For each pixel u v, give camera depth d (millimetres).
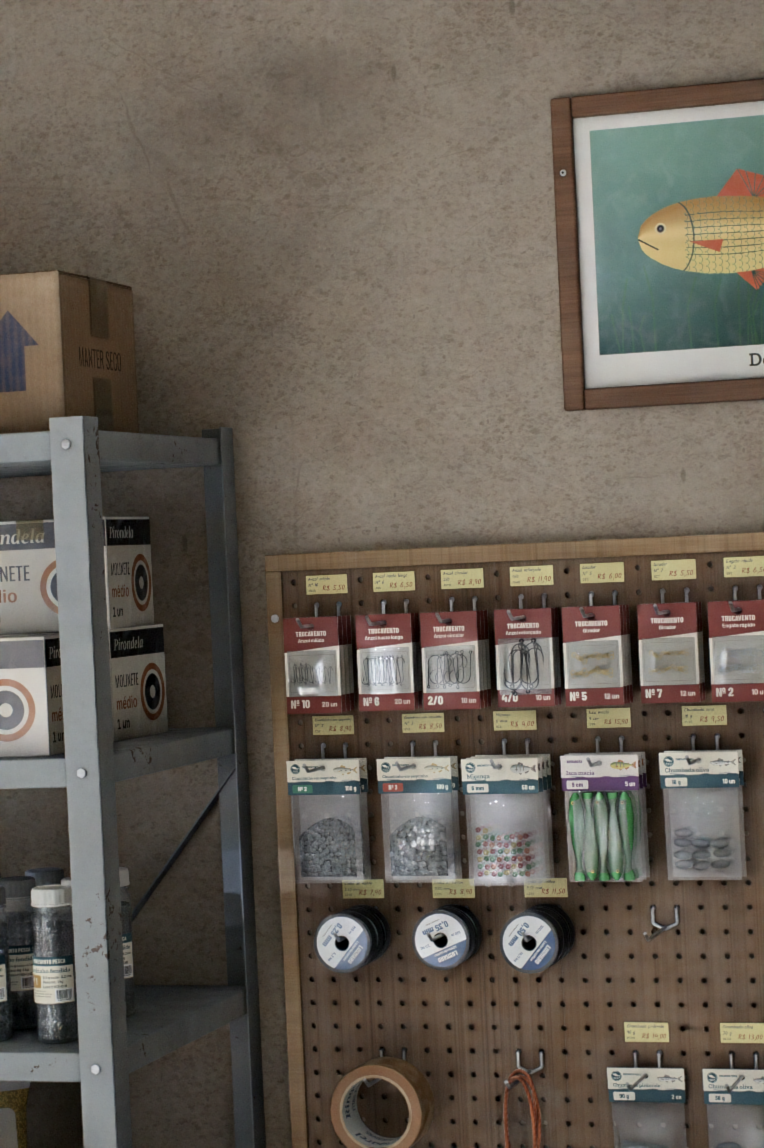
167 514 2989
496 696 2860
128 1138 2604
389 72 2900
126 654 2822
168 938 3001
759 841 2781
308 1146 2934
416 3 2889
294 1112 2934
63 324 2693
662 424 2822
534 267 2858
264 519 2955
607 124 2823
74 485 2575
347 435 2924
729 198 2787
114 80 2994
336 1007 2921
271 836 2962
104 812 2581
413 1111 2825
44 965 2644
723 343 2793
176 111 2973
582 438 2848
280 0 2935
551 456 2858
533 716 2847
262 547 2957
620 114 2819
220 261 2963
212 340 2968
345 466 2926
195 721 2985
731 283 2789
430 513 2899
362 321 2916
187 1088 2999
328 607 2913
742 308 2786
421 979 2894
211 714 2979
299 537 2944
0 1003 2673
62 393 2688
